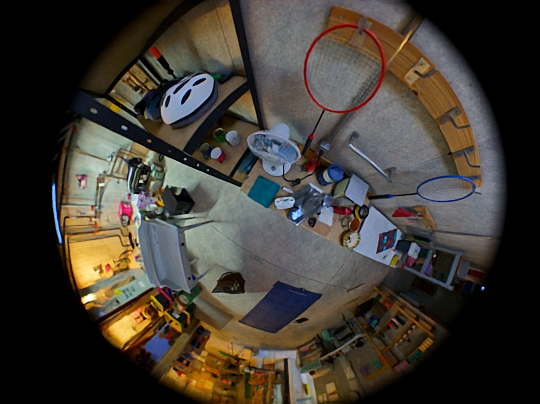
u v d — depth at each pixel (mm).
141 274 974
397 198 470
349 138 397
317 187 748
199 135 291
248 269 1408
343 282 1352
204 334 1002
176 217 1492
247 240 1467
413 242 534
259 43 146
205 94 225
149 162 1638
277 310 1264
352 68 135
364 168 505
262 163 752
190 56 179
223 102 288
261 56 199
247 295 1334
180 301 746
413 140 170
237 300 1310
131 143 1084
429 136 108
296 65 206
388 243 735
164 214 1494
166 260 687
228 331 1119
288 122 538
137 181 1096
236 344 1001
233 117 713
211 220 1457
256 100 433
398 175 343
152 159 1649
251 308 1286
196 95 202
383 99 156
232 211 1516
